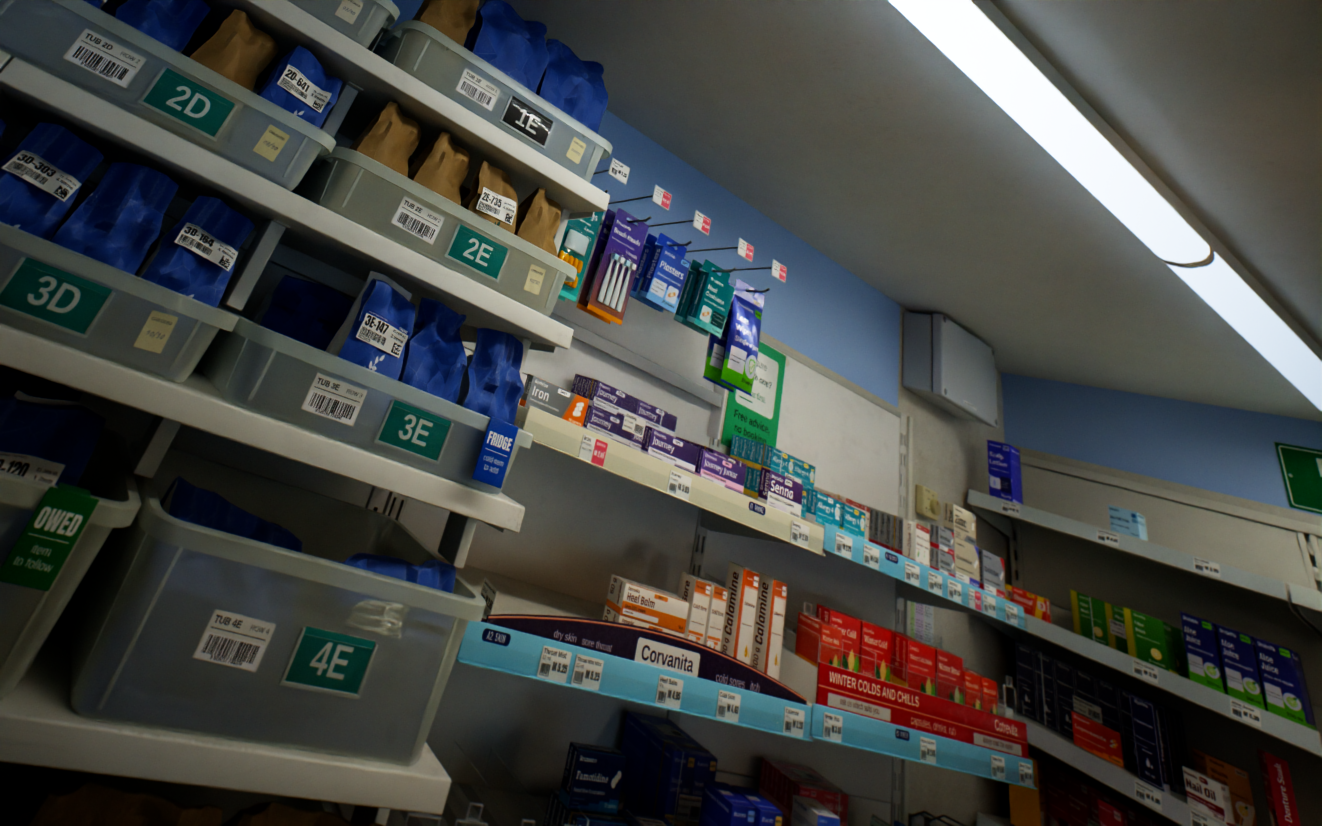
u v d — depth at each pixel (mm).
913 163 1337
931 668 1285
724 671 1026
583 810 950
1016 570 1980
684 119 1525
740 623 1115
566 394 1040
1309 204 1030
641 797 1089
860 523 1327
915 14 882
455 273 870
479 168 979
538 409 971
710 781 1033
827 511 1282
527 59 1070
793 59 1181
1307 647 1533
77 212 691
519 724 1092
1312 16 760
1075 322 1725
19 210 657
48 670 615
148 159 772
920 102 1157
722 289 1369
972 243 1547
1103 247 1356
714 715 988
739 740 1308
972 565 1469
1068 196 1244
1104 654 1598
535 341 987
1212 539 1727
